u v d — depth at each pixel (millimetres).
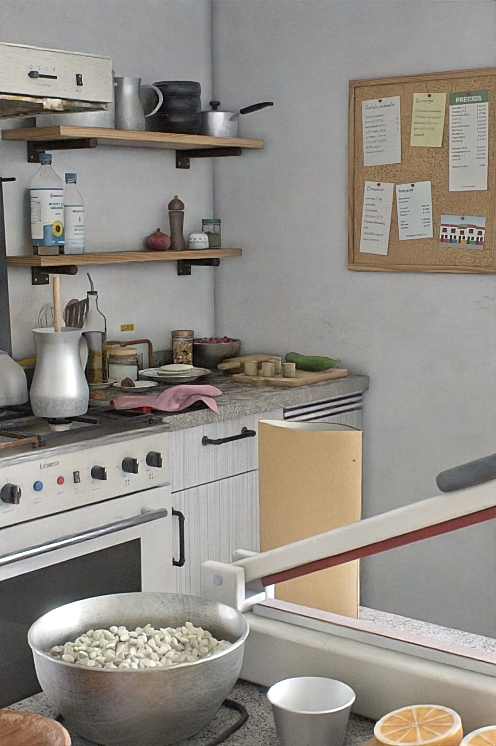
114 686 1012
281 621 1197
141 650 1099
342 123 3469
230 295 3820
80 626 1184
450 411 3344
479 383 3274
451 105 3220
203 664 1031
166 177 3642
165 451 2782
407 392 3429
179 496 2908
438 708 1012
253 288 3755
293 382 3285
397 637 1117
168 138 3291
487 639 1334
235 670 1077
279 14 3571
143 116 3321
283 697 1092
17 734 992
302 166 3579
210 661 1036
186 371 3414
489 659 1060
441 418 3365
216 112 3535
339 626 1154
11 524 2472
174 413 2868
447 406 3348
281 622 1194
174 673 1017
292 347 3681
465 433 3321
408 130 3316
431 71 3262
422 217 3317
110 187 3458
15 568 2439
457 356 3309
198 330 3819
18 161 3182
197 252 3560
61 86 2657
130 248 3544
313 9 3490
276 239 3674
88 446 2575
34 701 1172
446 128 3239
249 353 3796
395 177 3360
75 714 1042
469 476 1033
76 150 3342
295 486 1359
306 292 3622
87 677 1017
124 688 1012
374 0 3353
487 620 3342
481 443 3291
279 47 3585
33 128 3041
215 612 1181
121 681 1010
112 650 1100
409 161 3325
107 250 3470
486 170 3171
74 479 2553
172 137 3303
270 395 3142
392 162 3357
